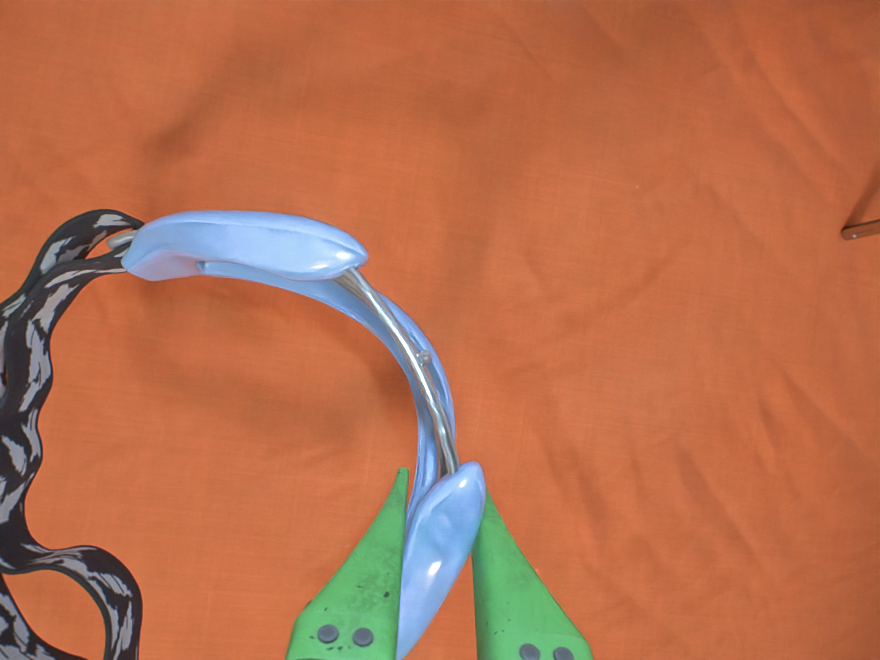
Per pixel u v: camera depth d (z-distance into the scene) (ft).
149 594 1.118
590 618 1.271
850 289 1.411
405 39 1.238
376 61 1.226
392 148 1.226
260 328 1.168
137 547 1.117
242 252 0.601
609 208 1.308
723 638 1.325
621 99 1.321
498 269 1.258
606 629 1.277
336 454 1.187
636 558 1.294
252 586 1.151
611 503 1.288
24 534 0.786
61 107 1.117
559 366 1.276
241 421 1.157
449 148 1.247
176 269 0.740
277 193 1.182
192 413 1.141
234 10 1.178
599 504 1.283
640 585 1.294
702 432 1.331
